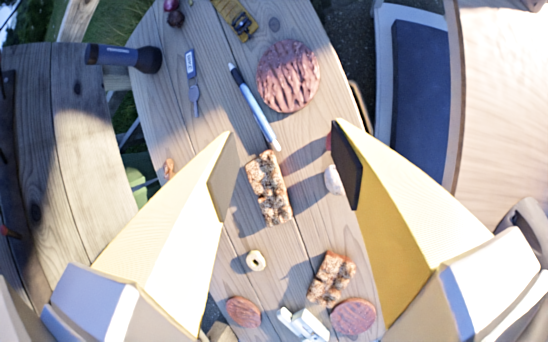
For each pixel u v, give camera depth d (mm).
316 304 321
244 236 338
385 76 804
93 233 221
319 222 283
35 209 132
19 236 90
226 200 65
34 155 141
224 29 263
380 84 833
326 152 257
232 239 349
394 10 691
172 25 271
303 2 216
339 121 71
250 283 364
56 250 152
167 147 357
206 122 311
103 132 276
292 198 289
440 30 556
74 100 220
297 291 328
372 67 936
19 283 75
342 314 298
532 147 117
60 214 173
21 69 101
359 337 308
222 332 415
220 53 274
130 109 1587
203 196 52
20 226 99
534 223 99
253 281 358
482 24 125
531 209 115
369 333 298
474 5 122
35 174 140
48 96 166
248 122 286
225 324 441
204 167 56
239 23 248
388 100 828
